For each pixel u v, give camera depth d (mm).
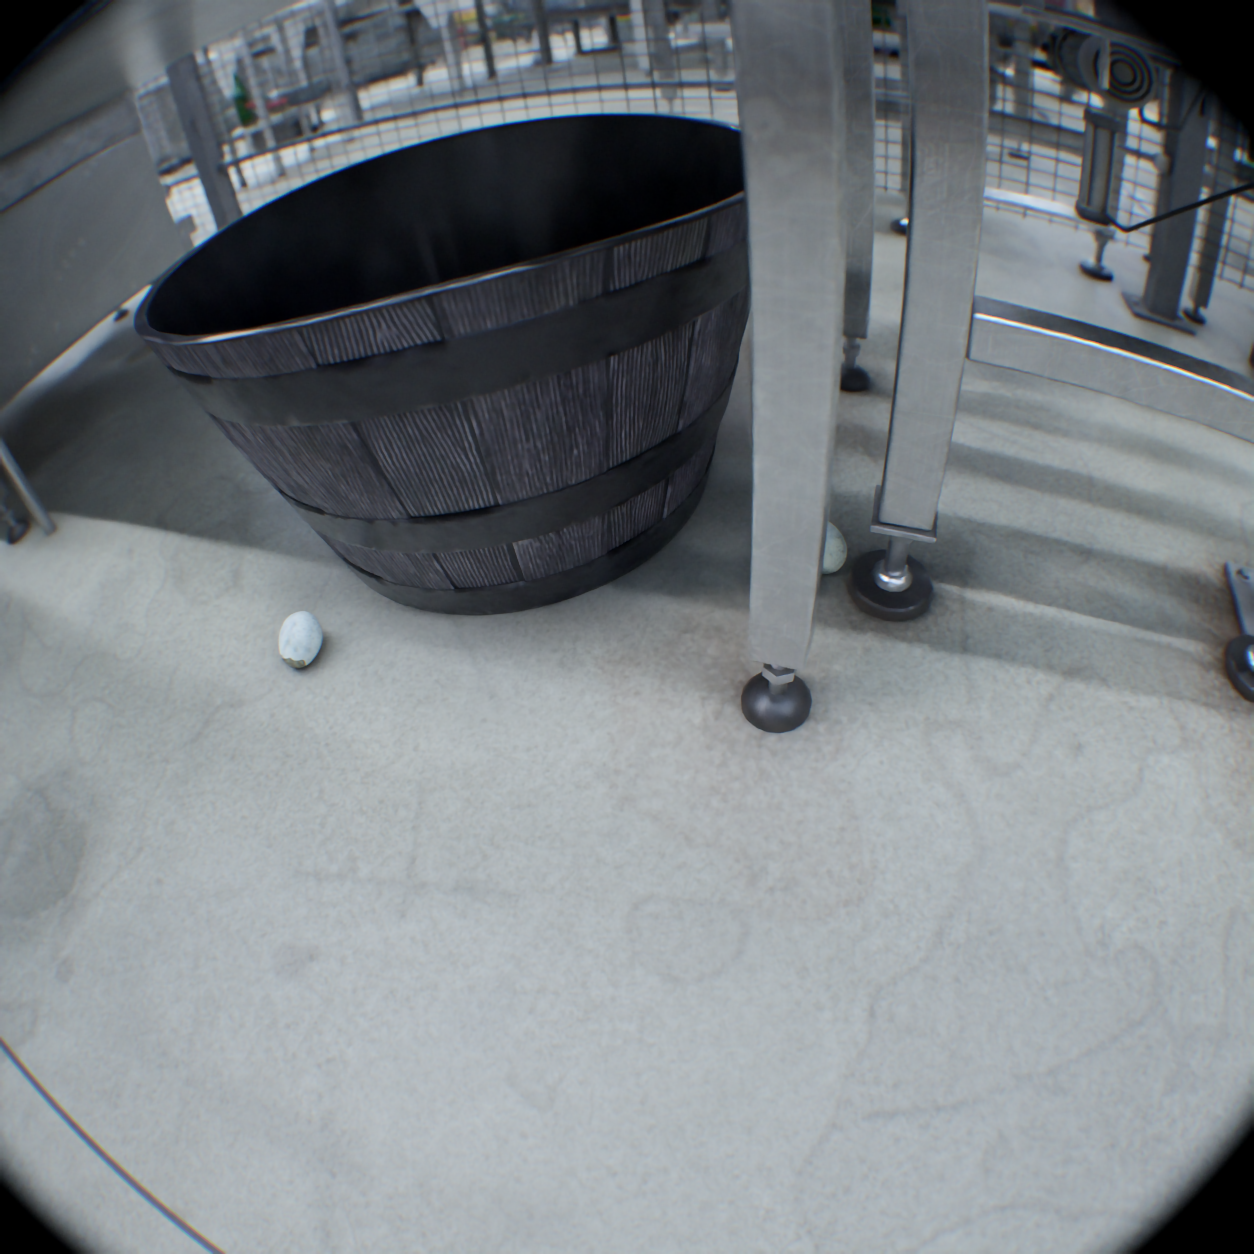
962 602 586
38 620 752
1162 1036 321
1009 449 713
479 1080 392
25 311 778
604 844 493
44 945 460
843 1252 287
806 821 483
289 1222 322
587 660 598
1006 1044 354
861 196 623
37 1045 396
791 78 210
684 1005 412
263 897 488
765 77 213
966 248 346
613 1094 379
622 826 500
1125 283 1021
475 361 388
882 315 933
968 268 355
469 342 375
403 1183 345
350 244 728
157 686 643
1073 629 549
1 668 704
